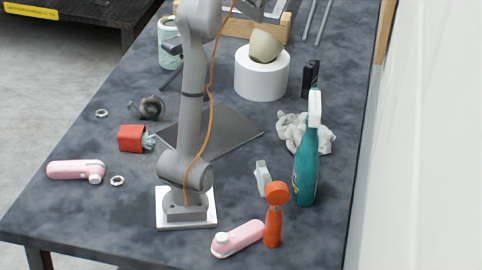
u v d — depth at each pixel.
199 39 1.248
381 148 0.847
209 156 1.595
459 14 0.367
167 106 1.768
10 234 1.381
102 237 1.379
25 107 3.146
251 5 1.481
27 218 1.411
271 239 1.361
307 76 1.778
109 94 1.798
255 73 1.751
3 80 3.318
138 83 1.849
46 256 1.486
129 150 1.599
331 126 1.737
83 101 3.212
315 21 2.205
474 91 0.280
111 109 1.743
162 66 1.907
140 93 1.810
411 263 0.373
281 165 1.598
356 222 1.143
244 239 1.357
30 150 2.895
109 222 1.415
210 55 1.992
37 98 3.210
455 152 0.298
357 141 1.691
